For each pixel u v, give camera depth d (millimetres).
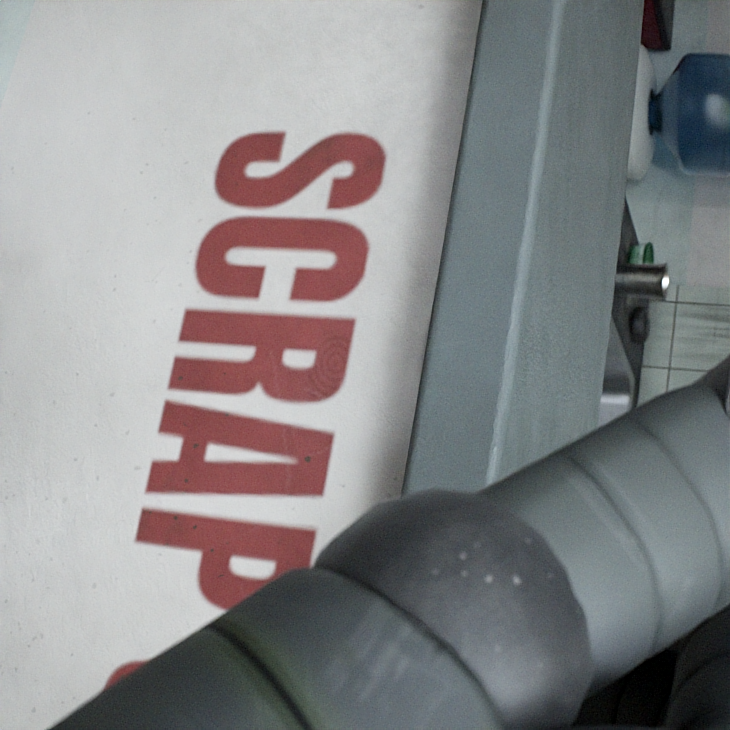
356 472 434
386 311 450
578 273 495
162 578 443
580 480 98
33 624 452
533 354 433
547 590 91
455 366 414
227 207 483
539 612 90
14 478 474
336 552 95
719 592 103
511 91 439
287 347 456
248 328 463
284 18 503
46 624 451
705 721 97
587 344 522
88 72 525
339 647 84
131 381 471
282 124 487
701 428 103
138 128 507
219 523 442
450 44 476
